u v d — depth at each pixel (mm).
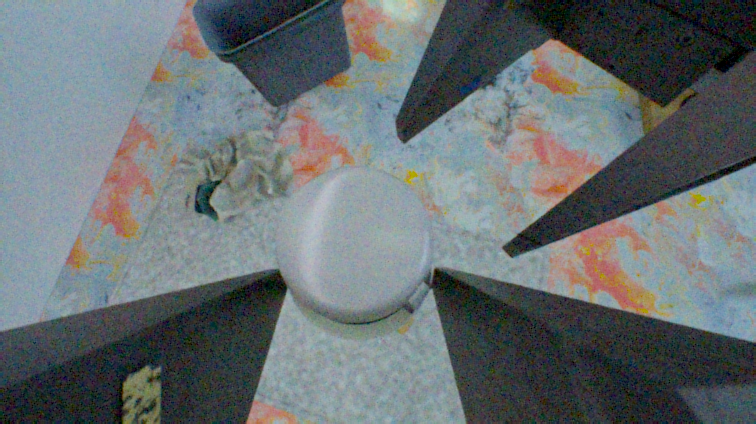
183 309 52
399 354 350
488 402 64
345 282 67
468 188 408
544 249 365
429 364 343
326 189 74
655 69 103
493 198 399
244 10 426
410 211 73
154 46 563
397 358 349
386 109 468
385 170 434
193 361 53
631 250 355
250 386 79
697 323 323
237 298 71
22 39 385
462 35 88
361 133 460
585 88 432
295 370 360
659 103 109
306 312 106
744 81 55
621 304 339
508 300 58
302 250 69
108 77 491
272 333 98
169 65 568
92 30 461
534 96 439
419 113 106
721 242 345
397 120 108
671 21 92
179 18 608
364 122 466
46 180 425
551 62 453
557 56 455
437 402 330
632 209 91
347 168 77
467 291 77
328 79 498
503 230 383
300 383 355
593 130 410
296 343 370
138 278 429
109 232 466
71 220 461
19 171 396
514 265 364
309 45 421
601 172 71
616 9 102
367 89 485
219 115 511
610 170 70
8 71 376
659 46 98
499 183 404
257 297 84
